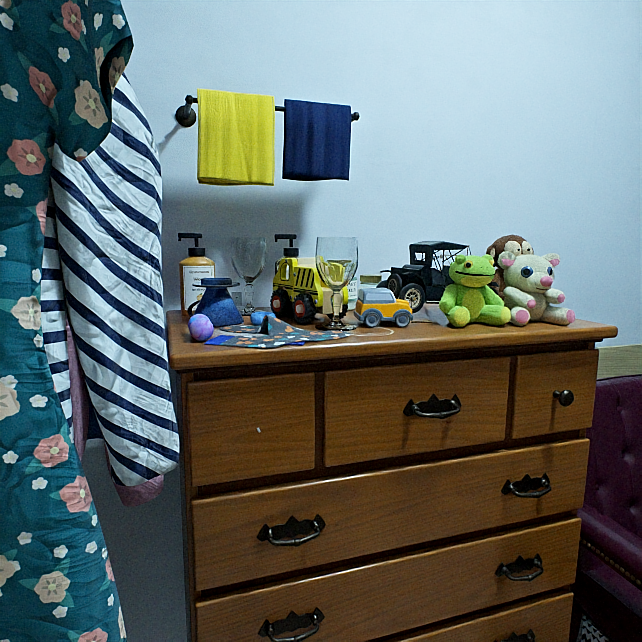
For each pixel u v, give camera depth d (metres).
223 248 1.090
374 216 1.195
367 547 0.822
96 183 0.474
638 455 1.187
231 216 1.084
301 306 0.885
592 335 0.886
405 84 1.167
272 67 1.062
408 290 0.931
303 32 1.071
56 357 0.460
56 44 0.376
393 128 1.175
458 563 0.893
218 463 0.713
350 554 0.813
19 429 0.388
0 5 0.349
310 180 1.020
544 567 0.968
